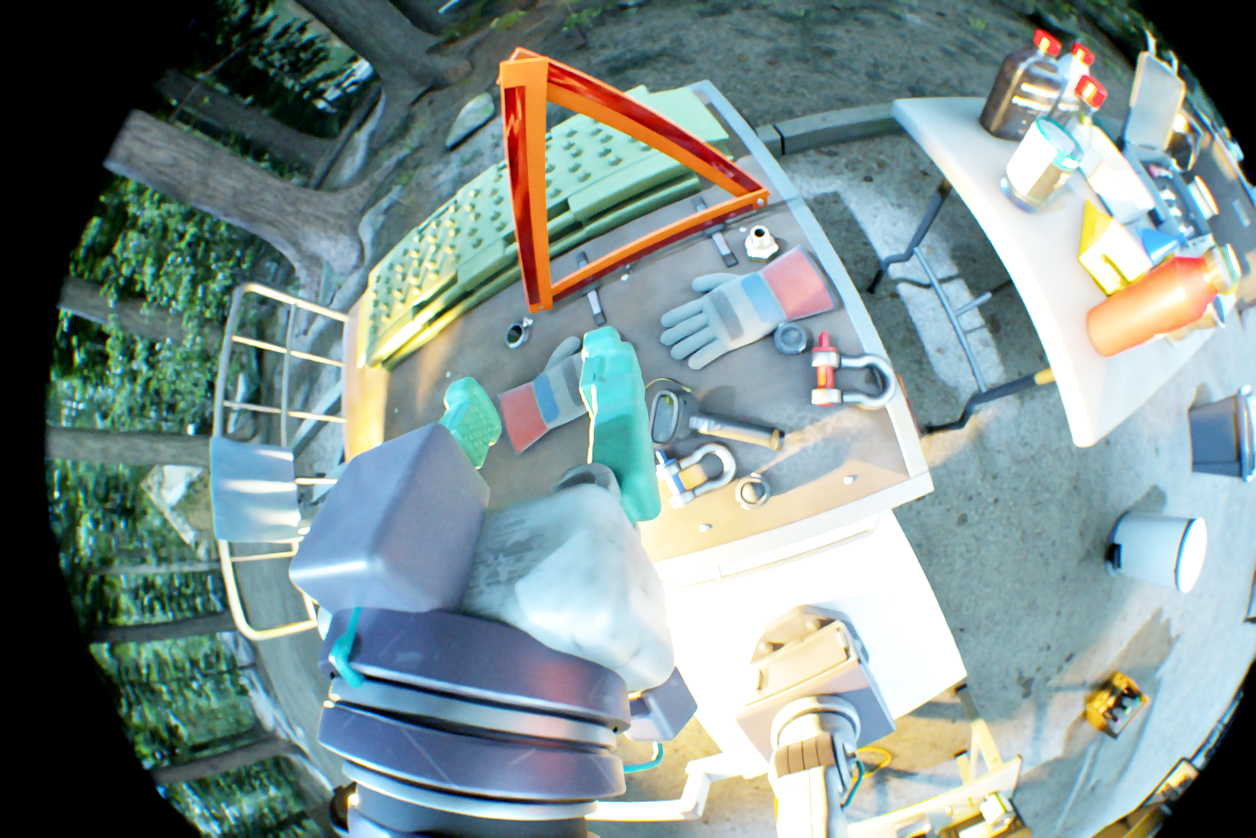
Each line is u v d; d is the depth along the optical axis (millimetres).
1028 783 539
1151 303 130
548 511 66
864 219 1061
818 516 464
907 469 437
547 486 574
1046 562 774
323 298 1977
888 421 450
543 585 52
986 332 919
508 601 51
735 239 530
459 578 52
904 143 1025
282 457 548
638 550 75
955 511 911
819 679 389
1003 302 900
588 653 52
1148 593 507
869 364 446
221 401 386
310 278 1907
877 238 1045
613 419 111
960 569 883
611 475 88
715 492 504
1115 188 180
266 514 463
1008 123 256
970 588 863
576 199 520
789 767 244
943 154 333
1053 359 296
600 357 148
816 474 471
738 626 622
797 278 467
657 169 487
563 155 545
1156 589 482
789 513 475
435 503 53
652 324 552
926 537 931
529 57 189
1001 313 902
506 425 566
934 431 918
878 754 852
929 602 530
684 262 548
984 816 315
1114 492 683
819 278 457
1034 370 853
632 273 570
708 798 988
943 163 344
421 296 605
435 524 51
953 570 890
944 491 929
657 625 68
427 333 662
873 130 1025
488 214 555
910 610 539
